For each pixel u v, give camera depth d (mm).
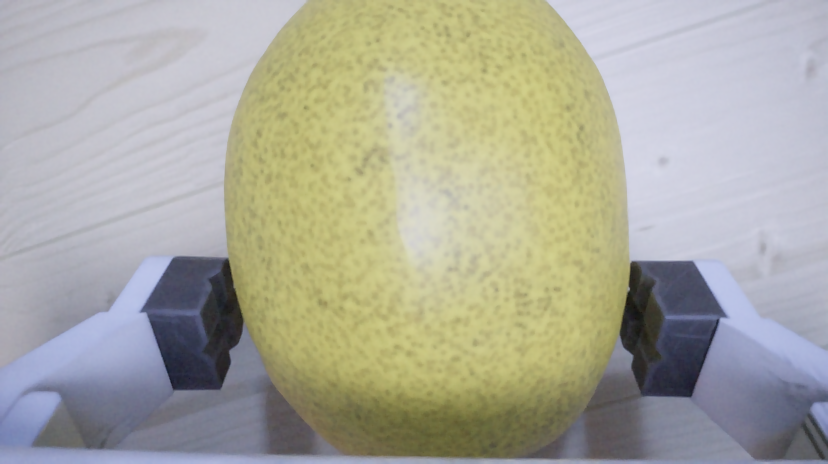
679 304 90
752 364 84
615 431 150
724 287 93
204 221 157
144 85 154
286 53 86
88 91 156
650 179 142
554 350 81
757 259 142
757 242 141
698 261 100
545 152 77
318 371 84
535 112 77
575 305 80
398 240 74
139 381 93
